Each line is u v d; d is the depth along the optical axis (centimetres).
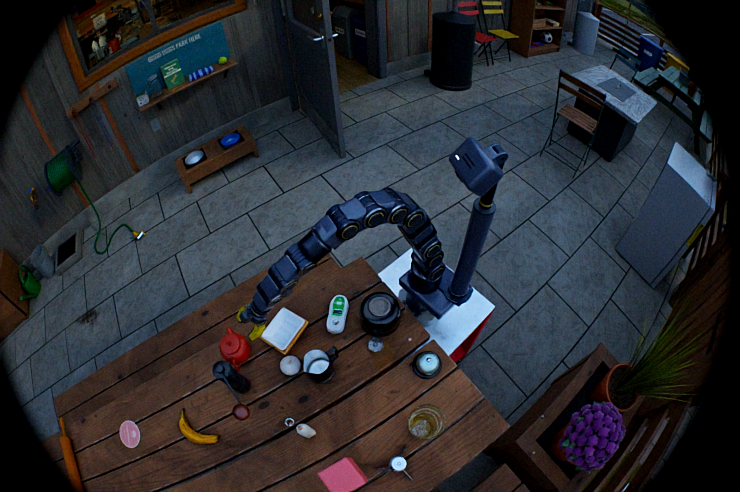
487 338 172.8
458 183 242.8
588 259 196.1
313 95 266.6
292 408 88.7
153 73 204.2
